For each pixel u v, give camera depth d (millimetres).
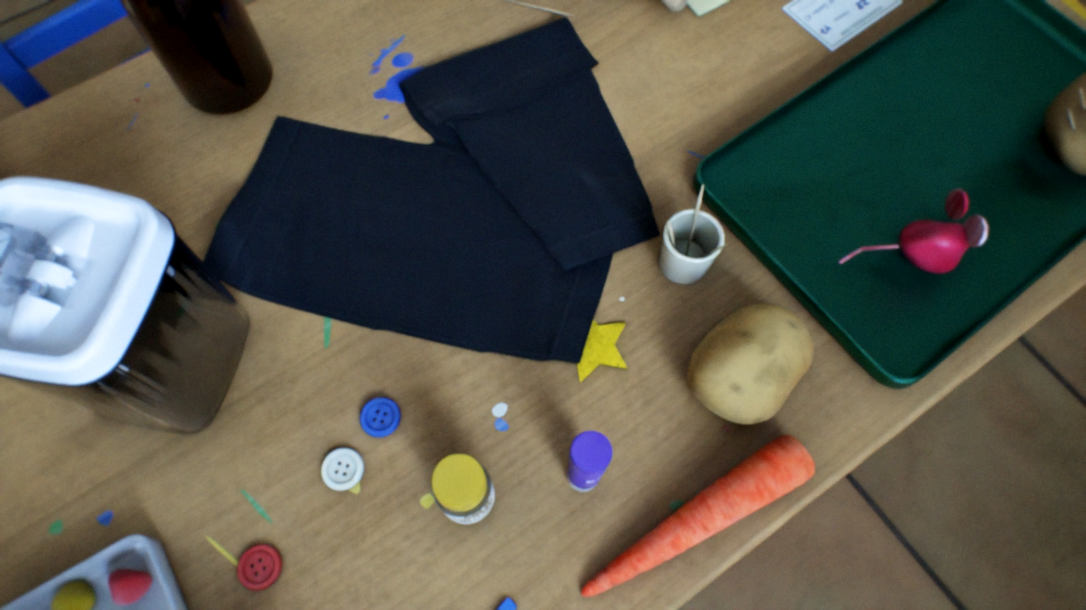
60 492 476
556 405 501
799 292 520
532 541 467
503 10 638
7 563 458
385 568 459
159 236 388
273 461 485
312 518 471
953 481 979
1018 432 1006
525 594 454
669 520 456
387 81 607
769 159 577
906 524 957
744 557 939
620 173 571
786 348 470
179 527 468
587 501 477
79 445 488
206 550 463
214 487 478
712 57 620
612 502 477
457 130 570
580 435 413
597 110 595
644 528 470
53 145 580
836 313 527
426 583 456
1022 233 554
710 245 529
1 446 487
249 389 504
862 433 496
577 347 513
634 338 521
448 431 494
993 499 971
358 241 546
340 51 619
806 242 549
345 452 483
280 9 636
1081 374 1040
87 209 400
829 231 553
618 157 578
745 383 459
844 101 600
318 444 489
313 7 638
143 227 382
